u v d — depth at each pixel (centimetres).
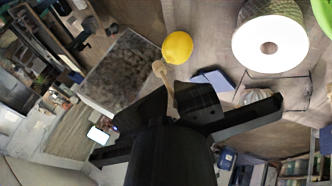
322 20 7.0
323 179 144.0
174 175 6.2
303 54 15.3
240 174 515.5
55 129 307.6
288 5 14.6
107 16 144.5
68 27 196.4
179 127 8.8
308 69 22.9
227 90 38.1
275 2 14.9
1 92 91.3
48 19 199.4
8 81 95.5
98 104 114.2
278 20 13.8
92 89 115.4
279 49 16.6
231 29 24.8
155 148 7.6
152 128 9.0
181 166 6.6
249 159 405.4
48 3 92.2
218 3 21.8
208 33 27.8
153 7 113.7
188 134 8.5
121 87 125.4
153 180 6.1
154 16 121.7
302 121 36.2
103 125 402.1
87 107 384.6
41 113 274.0
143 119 11.7
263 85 32.6
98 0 128.5
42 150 289.0
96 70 120.8
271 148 260.9
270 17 14.0
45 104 279.2
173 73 187.1
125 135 12.1
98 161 12.2
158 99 15.4
